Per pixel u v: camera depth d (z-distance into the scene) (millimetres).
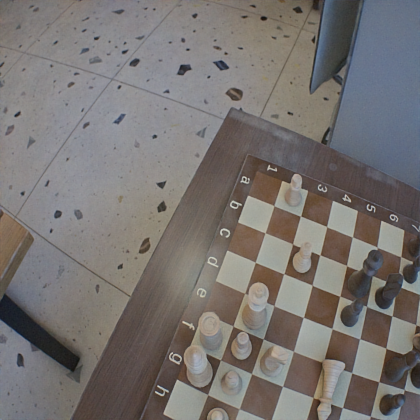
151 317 461
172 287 481
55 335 897
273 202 521
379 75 690
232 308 449
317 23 1543
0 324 902
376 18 616
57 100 1333
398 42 608
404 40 595
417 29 558
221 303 453
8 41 1596
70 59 1458
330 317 439
